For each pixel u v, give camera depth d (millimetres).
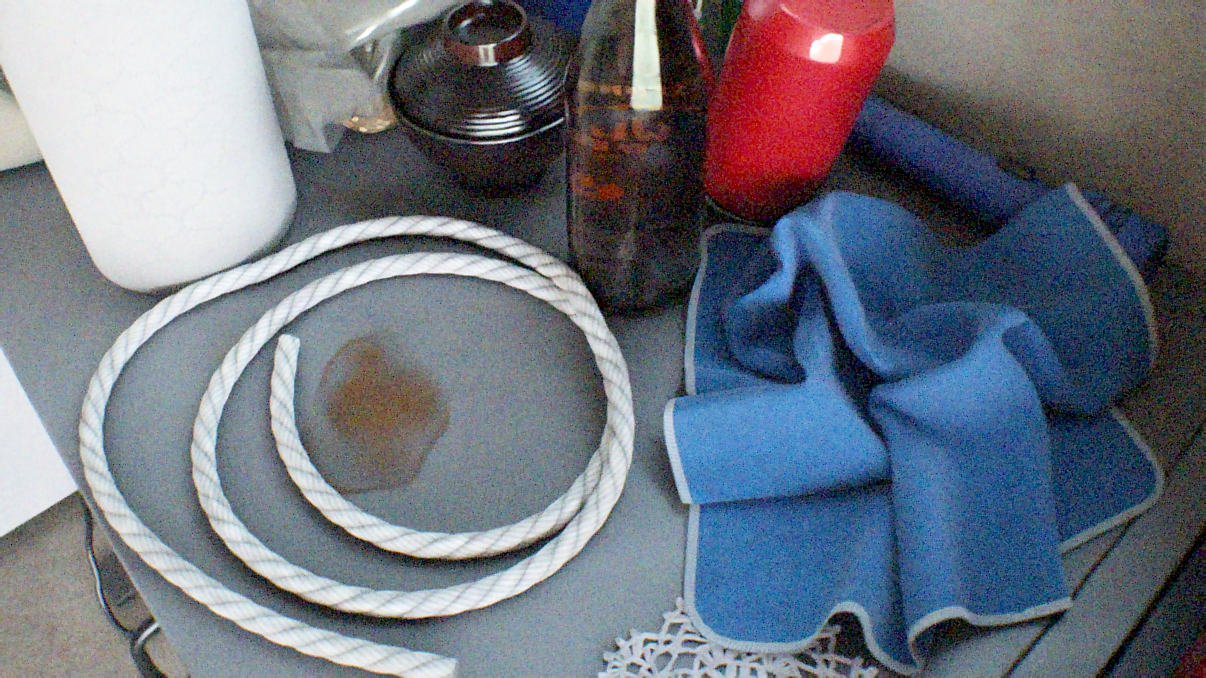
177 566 382
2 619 1297
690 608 365
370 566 389
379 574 386
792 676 348
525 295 485
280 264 498
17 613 1303
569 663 357
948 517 367
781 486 392
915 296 444
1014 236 460
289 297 479
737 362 447
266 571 380
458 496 410
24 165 576
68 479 1379
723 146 475
